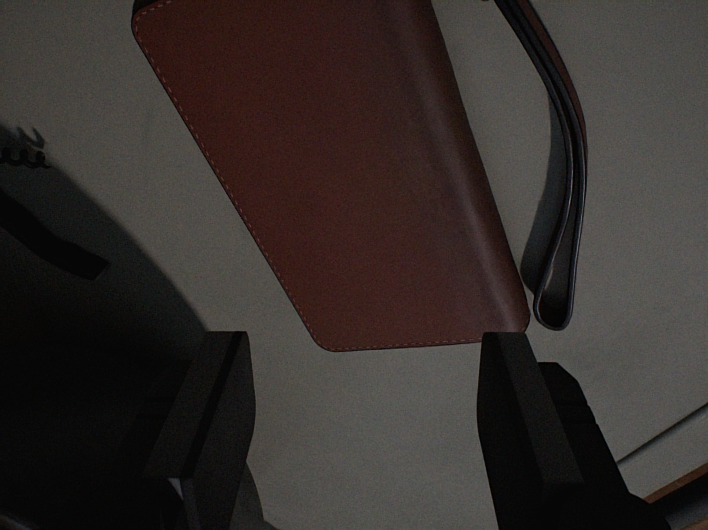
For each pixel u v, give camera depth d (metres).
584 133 0.202
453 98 0.199
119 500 0.074
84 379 0.303
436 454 0.350
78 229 0.324
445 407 0.322
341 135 0.213
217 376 0.099
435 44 0.189
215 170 0.241
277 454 0.406
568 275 0.246
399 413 0.337
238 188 0.243
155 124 0.263
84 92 0.264
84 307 0.368
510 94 0.207
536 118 0.210
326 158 0.221
